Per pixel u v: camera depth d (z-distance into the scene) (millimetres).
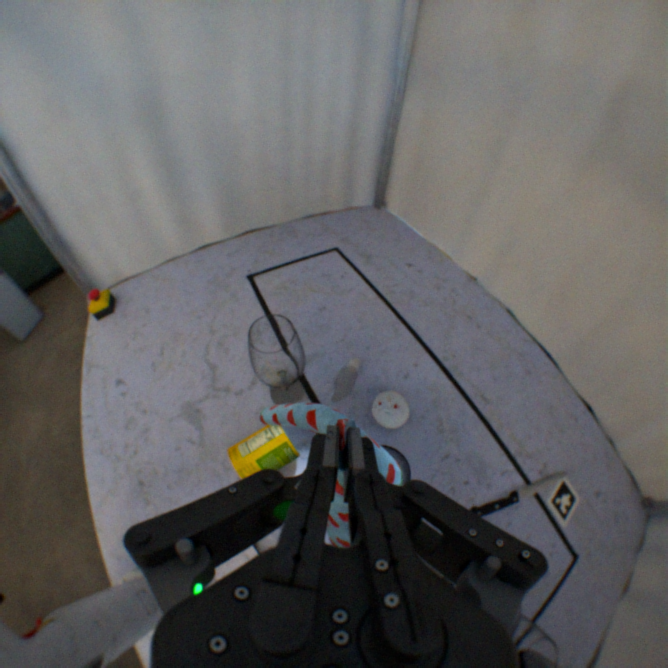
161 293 608
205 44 284
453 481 379
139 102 311
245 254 721
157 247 642
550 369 537
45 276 1527
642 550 190
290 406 215
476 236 654
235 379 478
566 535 277
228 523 57
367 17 347
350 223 866
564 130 284
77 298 1469
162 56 259
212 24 251
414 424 446
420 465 399
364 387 489
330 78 490
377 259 741
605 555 221
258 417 437
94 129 290
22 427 777
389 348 548
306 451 407
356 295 640
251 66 380
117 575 206
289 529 52
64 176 314
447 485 375
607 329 377
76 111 233
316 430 166
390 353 541
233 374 485
